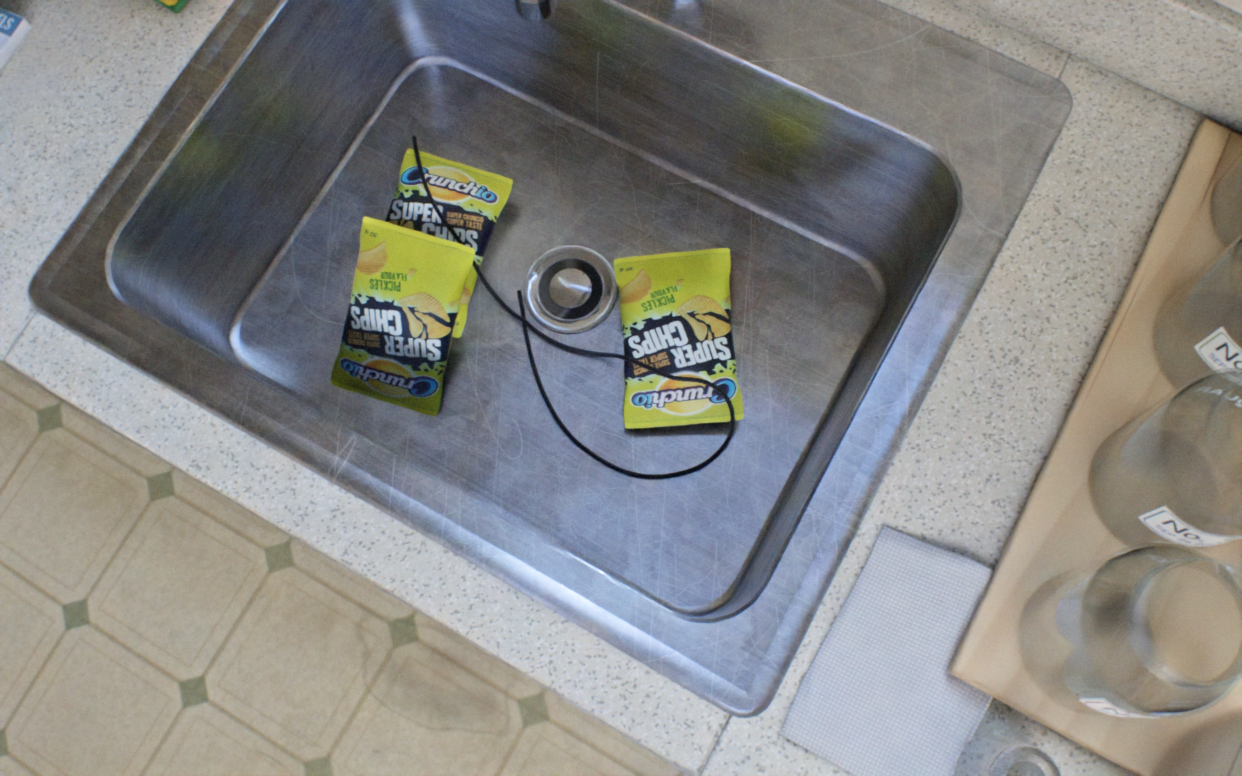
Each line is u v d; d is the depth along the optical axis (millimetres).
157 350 831
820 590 752
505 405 1014
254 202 1001
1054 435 776
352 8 1000
